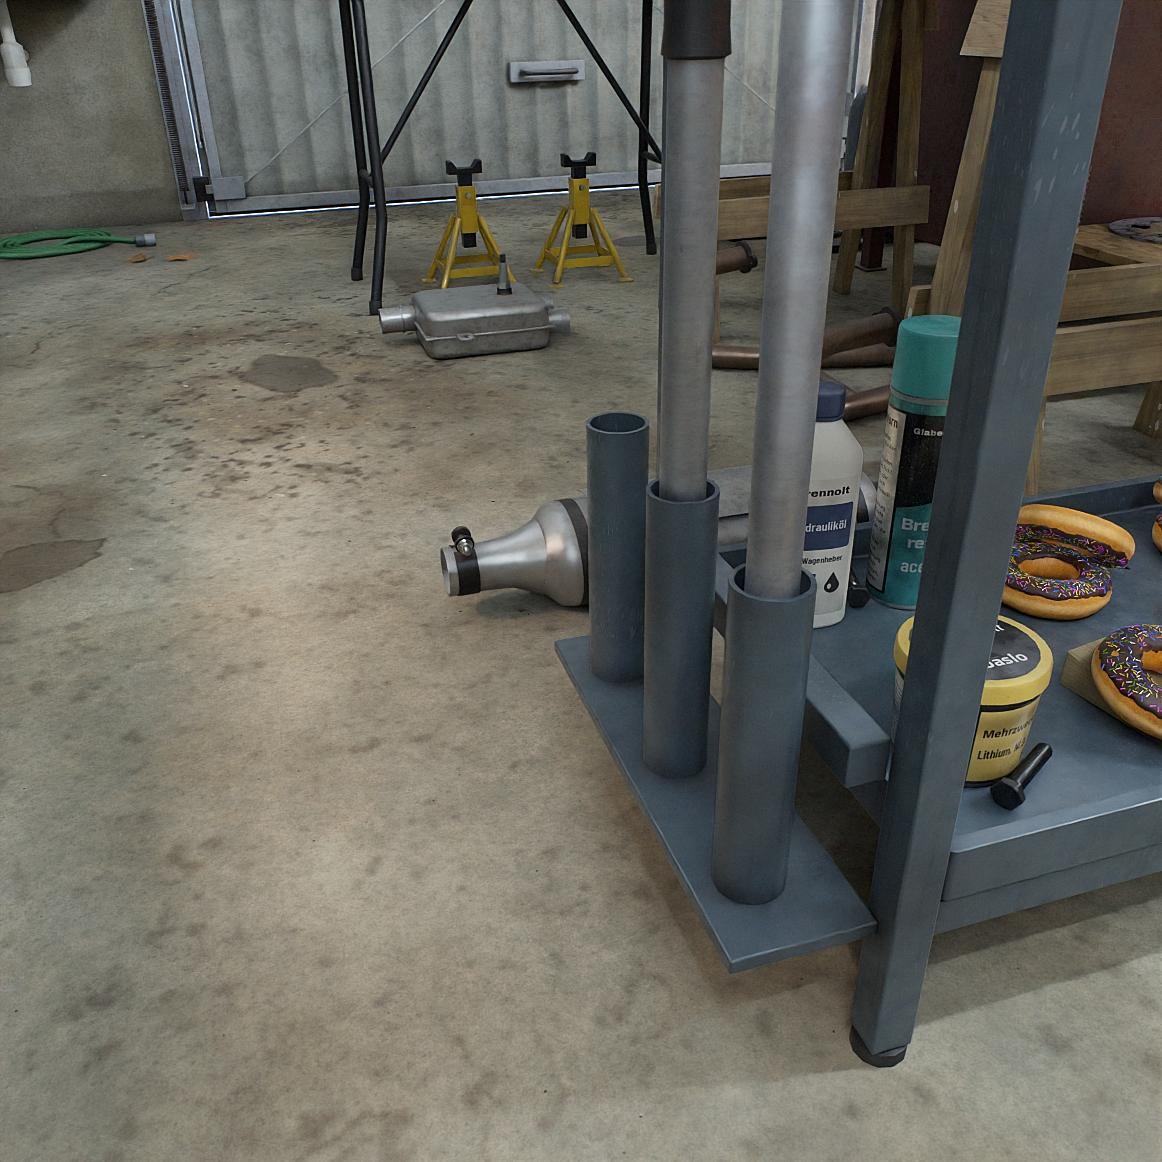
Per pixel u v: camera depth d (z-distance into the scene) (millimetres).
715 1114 670
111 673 1126
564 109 3663
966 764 582
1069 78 410
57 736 1031
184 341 2229
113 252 3049
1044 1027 721
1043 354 468
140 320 2385
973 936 792
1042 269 447
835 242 2845
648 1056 708
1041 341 464
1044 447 1627
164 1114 677
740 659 583
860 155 2291
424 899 835
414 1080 696
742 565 593
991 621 536
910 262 2206
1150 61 2049
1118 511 1078
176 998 757
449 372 2009
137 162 3354
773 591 564
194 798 947
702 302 613
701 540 681
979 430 480
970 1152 645
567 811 922
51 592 1285
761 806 625
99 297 2581
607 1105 677
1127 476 1525
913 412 836
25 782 971
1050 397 1824
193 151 3386
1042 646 701
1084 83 413
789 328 495
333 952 791
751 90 3780
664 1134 659
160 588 1288
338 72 3399
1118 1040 711
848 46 442
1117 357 1252
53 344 2229
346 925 813
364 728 1033
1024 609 895
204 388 1954
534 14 3490
